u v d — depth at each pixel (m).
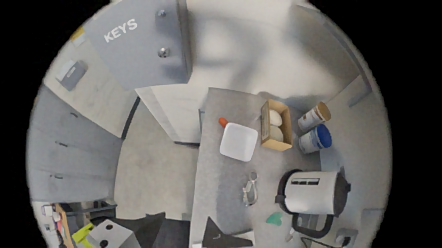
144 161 1.250
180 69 0.259
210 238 0.068
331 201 0.129
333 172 0.155
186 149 1.299
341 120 0.219
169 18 0.090
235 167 0.349
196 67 0.326
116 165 1.207
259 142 0.371
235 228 0.305
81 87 0.374
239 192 0.332
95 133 0.765
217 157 0.355
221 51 0.249
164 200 1.159
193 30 0.172
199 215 0.313
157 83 0.311
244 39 0.189
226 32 0.175
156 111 0.639
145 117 1.389
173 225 1.092
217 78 0.375
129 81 0.276
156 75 0.274
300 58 0.176
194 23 0.147
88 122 0.630
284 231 0.299
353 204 0.126
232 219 0.312
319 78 0.203
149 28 0.105
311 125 0.331
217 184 0.336
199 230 0.302
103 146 0.924
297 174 0.289
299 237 0.288
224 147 0.353
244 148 0.343
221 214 0.316
